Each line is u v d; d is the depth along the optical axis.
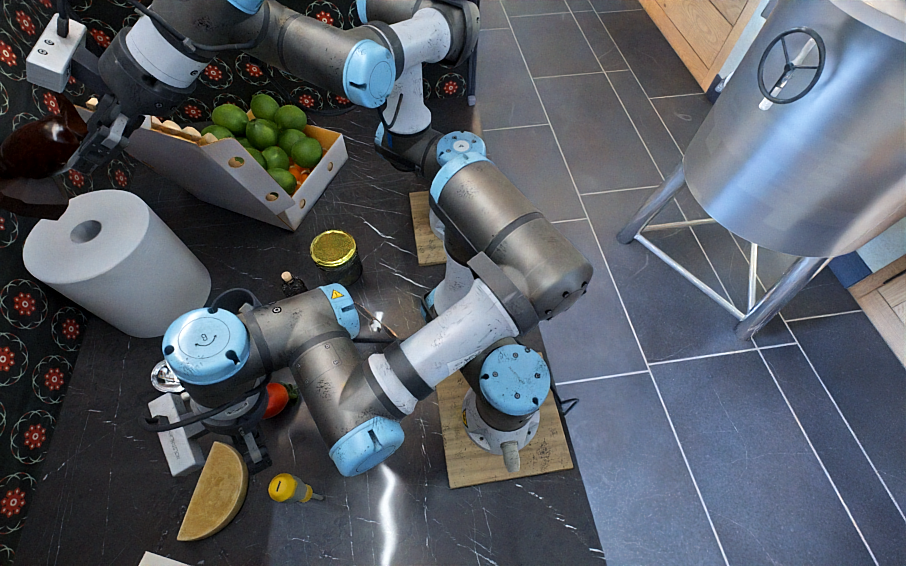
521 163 2.066
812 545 1.256
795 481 1.344
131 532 0.630
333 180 0.995
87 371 0.757
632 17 2.745
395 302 0.829
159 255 0.696
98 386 0.743
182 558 0.614
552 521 0.638
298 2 0.897
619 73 2.438
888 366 1.539
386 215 0.941
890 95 0.844
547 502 0.651
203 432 0.476
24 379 0.663
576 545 0.622
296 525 0.635
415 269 0.868
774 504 1.311
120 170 0.955
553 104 2.296
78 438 0.698
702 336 1.599
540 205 1.929
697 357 1.557
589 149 2.117
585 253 1.793
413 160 0.778
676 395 1.484
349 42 0.422
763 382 1.508
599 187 1.986
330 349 0.375
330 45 0.425
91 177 0.863
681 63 2.489
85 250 0.643
